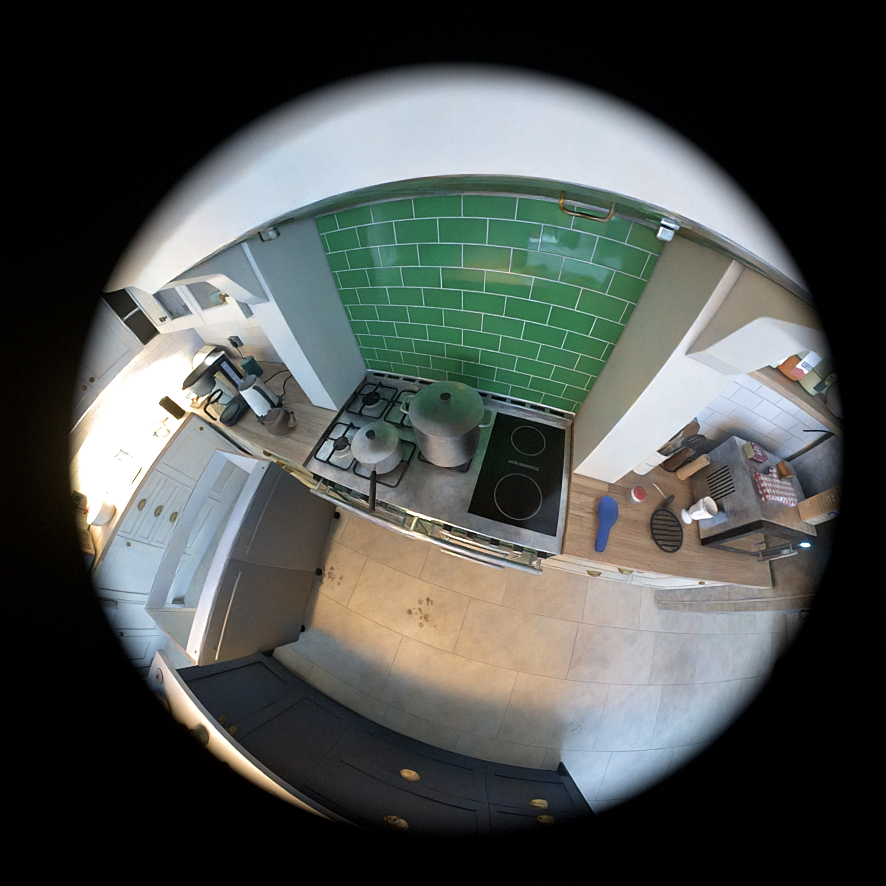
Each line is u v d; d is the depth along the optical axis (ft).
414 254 1.884
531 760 2.337
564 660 3.503
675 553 2.007
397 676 3.444
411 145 0.269
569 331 2.106
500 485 2.661
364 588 4.446
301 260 1.773
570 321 2.010
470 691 3.284
